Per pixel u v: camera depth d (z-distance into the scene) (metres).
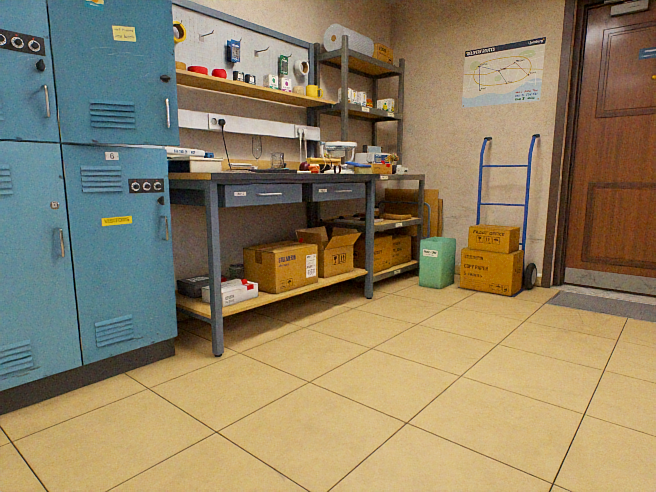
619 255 3.102
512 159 3.317
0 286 1.449
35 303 1.534
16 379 1.513
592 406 1.579
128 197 1.748
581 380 1.781
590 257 3.226
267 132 2.727
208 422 1.477
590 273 3.239
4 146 1.417
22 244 1.485
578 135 3.179
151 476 1.212
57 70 1.507
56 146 1.532
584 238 3.230
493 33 3.293
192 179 1.965
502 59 3.273
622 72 2.959
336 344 2.165
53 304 1.579
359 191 2.753
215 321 1.975
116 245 1.732
